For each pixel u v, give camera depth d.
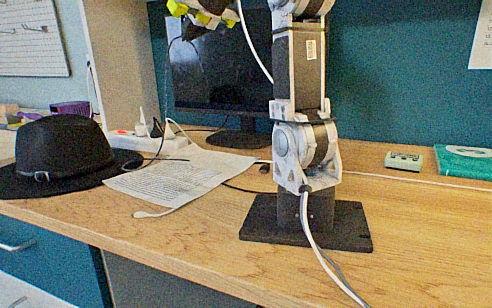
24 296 0.643
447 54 0.718
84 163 0.629
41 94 1.503
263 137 0.873
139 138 0.798
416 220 0.445
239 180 0.606
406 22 0.734
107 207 0.505
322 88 0.399
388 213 0.466
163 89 1.122
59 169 0.607
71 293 0.548
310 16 0.368
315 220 0.399
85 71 1.314
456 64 0.717
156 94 1.135
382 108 0.818
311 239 0.335
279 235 0.399
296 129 0.375
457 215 0.455
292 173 0.395
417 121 0.790
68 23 1.269
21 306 0.673
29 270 0.596
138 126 0.792
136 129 0.791
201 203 0.514
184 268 0.368
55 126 0.602
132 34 0.999
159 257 0.383
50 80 1.438
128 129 1.031
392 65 0.775
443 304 0.294
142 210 0.493
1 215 0.572
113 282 0.522
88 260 0.484
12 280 0.649
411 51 0.748
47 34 1.314
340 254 0.373
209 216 0.471
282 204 0.403
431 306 0.292
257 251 0.383
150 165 0.702
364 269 0.345
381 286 0.319
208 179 0.608
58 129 0.603
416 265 0.350
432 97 0.759
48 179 0.598
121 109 0.994
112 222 0.458
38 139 0.608
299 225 0.407
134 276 0.568
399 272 0.339
